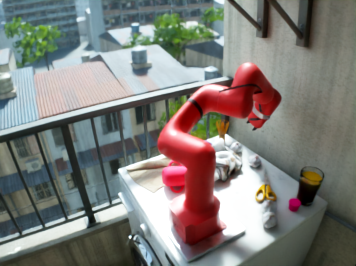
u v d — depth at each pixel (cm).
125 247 131.2
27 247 104.1
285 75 97.0
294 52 90.0
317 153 92.8
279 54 96.5
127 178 100.4
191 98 75.8
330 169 88.9
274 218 74.2
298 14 80.1
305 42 82.2
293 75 93.5
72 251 114.8
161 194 91.8
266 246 70.1
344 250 89.4
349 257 87.8
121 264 135.4
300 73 90.4
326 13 73.8
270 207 78.8
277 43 95.7
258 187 92.7
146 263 88.4
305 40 81.8
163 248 75.7
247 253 68.4
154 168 105.4
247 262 68.0
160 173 102.4
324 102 84.6
